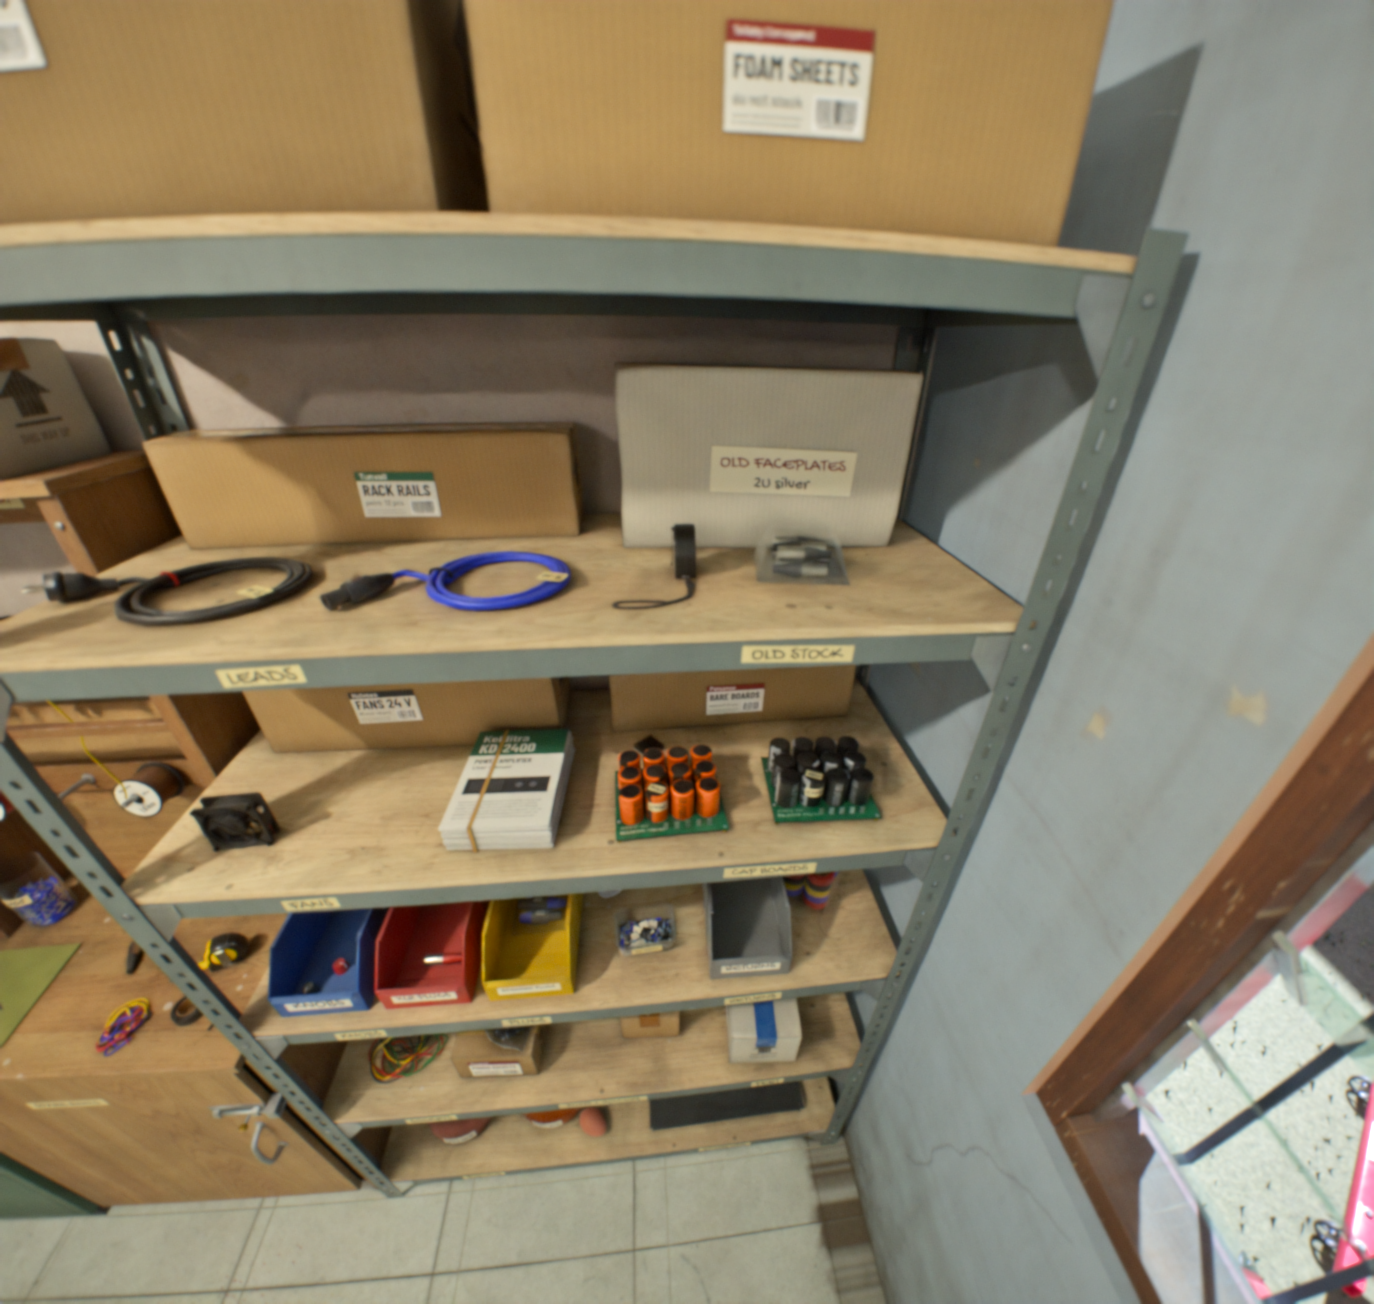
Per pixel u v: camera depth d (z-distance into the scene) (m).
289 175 0.369
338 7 0.328
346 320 0.775
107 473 0.732
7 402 0.645
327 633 0.562
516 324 0.805
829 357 0.878
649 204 0.414
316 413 0.834
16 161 0.337
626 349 0.840
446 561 0.746
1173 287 0.472
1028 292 0.441
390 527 0.801
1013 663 0.644
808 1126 1.429
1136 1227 0.582
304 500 0.764
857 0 0.356
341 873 0.742
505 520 0.819
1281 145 0.371
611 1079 1.186
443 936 1.052
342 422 0.845
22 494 0.648
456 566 0.695
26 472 0.670
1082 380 0.588
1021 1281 0.728
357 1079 1.165
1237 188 0.407
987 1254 0.812
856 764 0.871
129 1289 1.173
